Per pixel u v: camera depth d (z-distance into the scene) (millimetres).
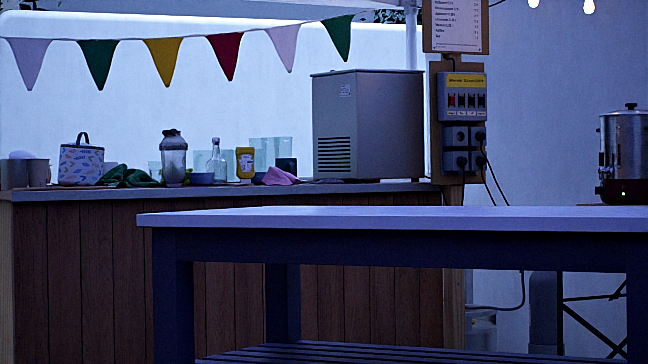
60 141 8536
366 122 5127
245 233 3008
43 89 8499
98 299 4582
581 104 5825
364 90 5122
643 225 2521
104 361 4594
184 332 3131
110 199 4603
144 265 4673
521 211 2912
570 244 2623
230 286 4844
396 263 2817
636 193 4896
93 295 4572
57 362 4507
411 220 2766
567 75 5899
